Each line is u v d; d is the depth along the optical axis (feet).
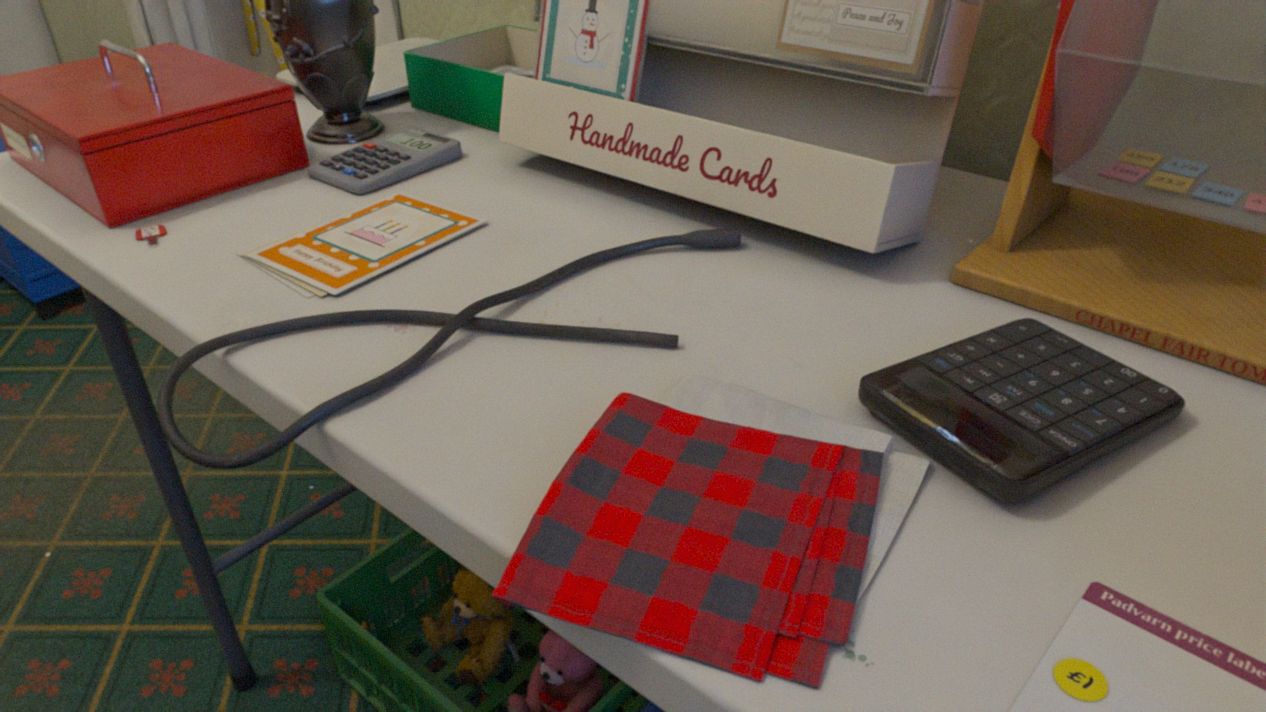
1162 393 1.553
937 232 2.237
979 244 2.176
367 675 3.710
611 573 1.266
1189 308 1.805
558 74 2.497
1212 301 1.828
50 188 2.580
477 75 2.863
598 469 1.413
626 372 1.728
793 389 1.671
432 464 1.503
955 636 1.185
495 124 2.910
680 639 1.178
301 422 1.591
